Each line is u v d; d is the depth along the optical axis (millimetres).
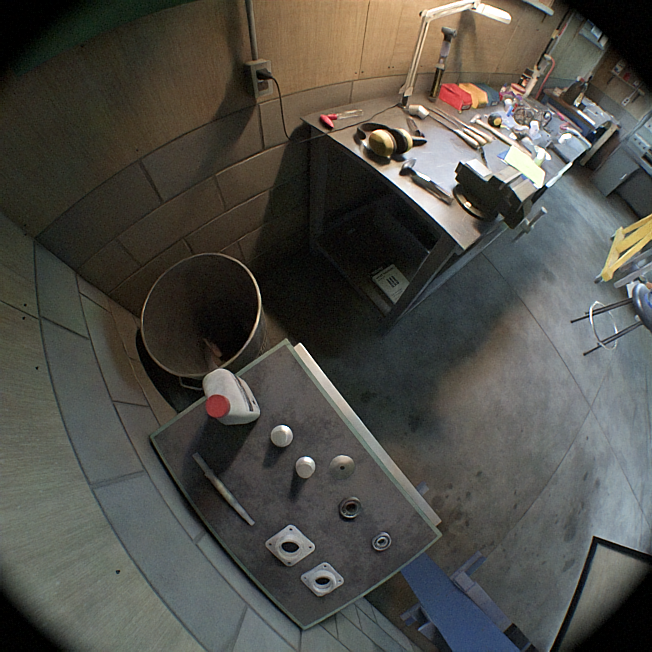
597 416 1316
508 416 1334
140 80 386
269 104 670
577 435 1278
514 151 788
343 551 518
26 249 434
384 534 522
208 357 1393
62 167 415
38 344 374
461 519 1144
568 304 1605
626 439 1244
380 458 621
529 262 1703
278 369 661
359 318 1499
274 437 544
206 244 1062
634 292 997
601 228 1989
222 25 375
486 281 1617
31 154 333
